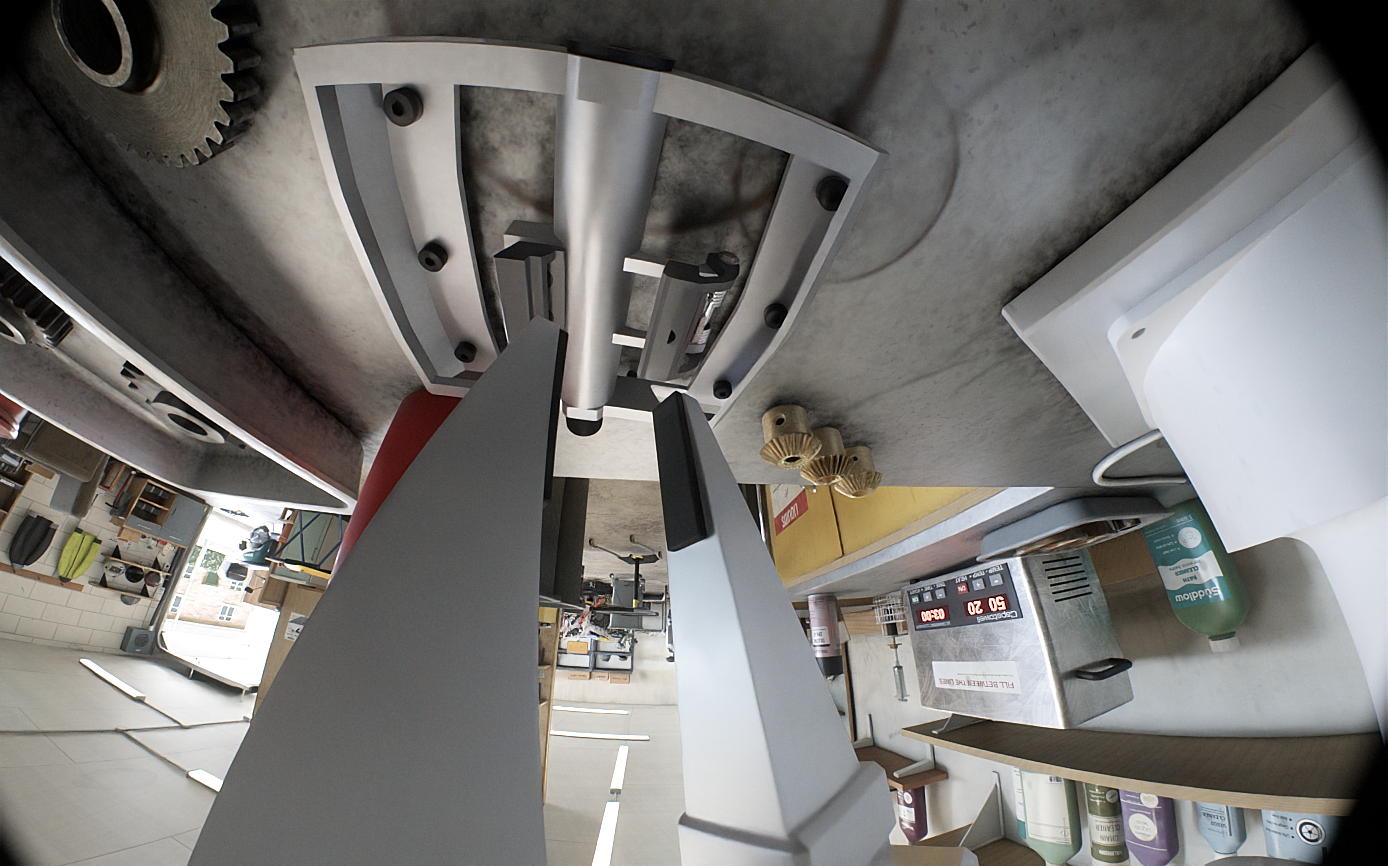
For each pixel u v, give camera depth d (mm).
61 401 83
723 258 71
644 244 85
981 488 312
